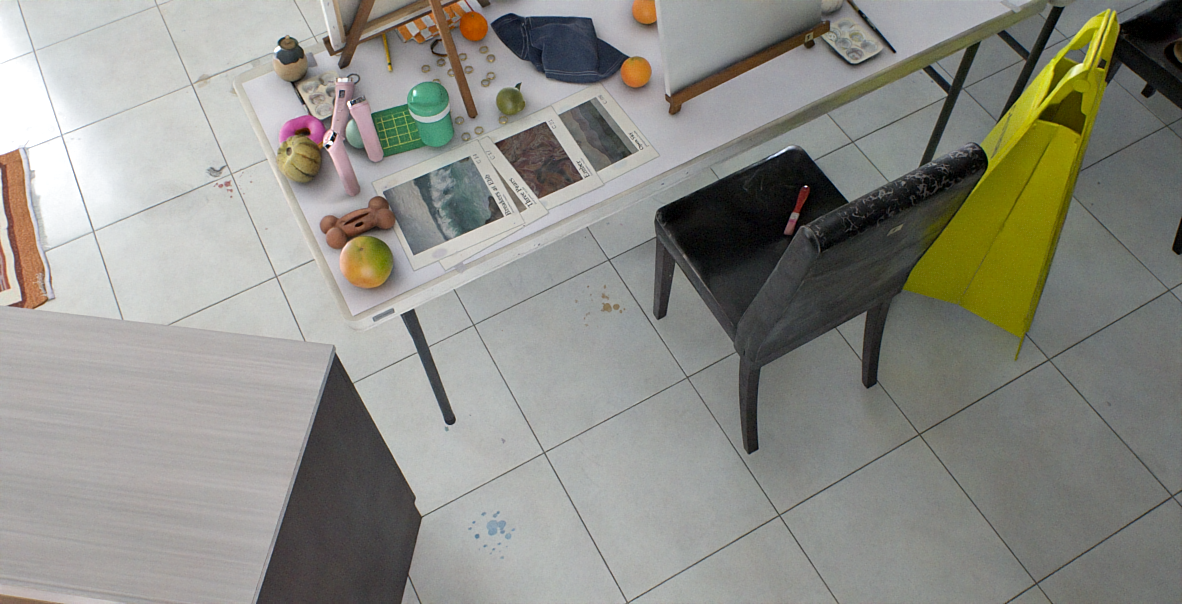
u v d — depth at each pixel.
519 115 2.123
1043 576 2.306
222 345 1.701
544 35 2.196
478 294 2.767
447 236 1.960
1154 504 2.387
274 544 1.532
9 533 1.536
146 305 2.785
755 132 2.080
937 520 2.384
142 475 1.579
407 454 2.520
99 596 1.399
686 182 2.950
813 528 2.384
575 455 2.504
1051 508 2.390
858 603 2.287
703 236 2.257
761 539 2.374
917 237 1.918
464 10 2.272
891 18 2.239
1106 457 2.453
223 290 2.803
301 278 2.815
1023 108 2.103
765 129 2.088
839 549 2.355
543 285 2.775
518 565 2.361
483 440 2.534
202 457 1.592
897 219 1.740
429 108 1.969
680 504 2.427
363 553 1.989
